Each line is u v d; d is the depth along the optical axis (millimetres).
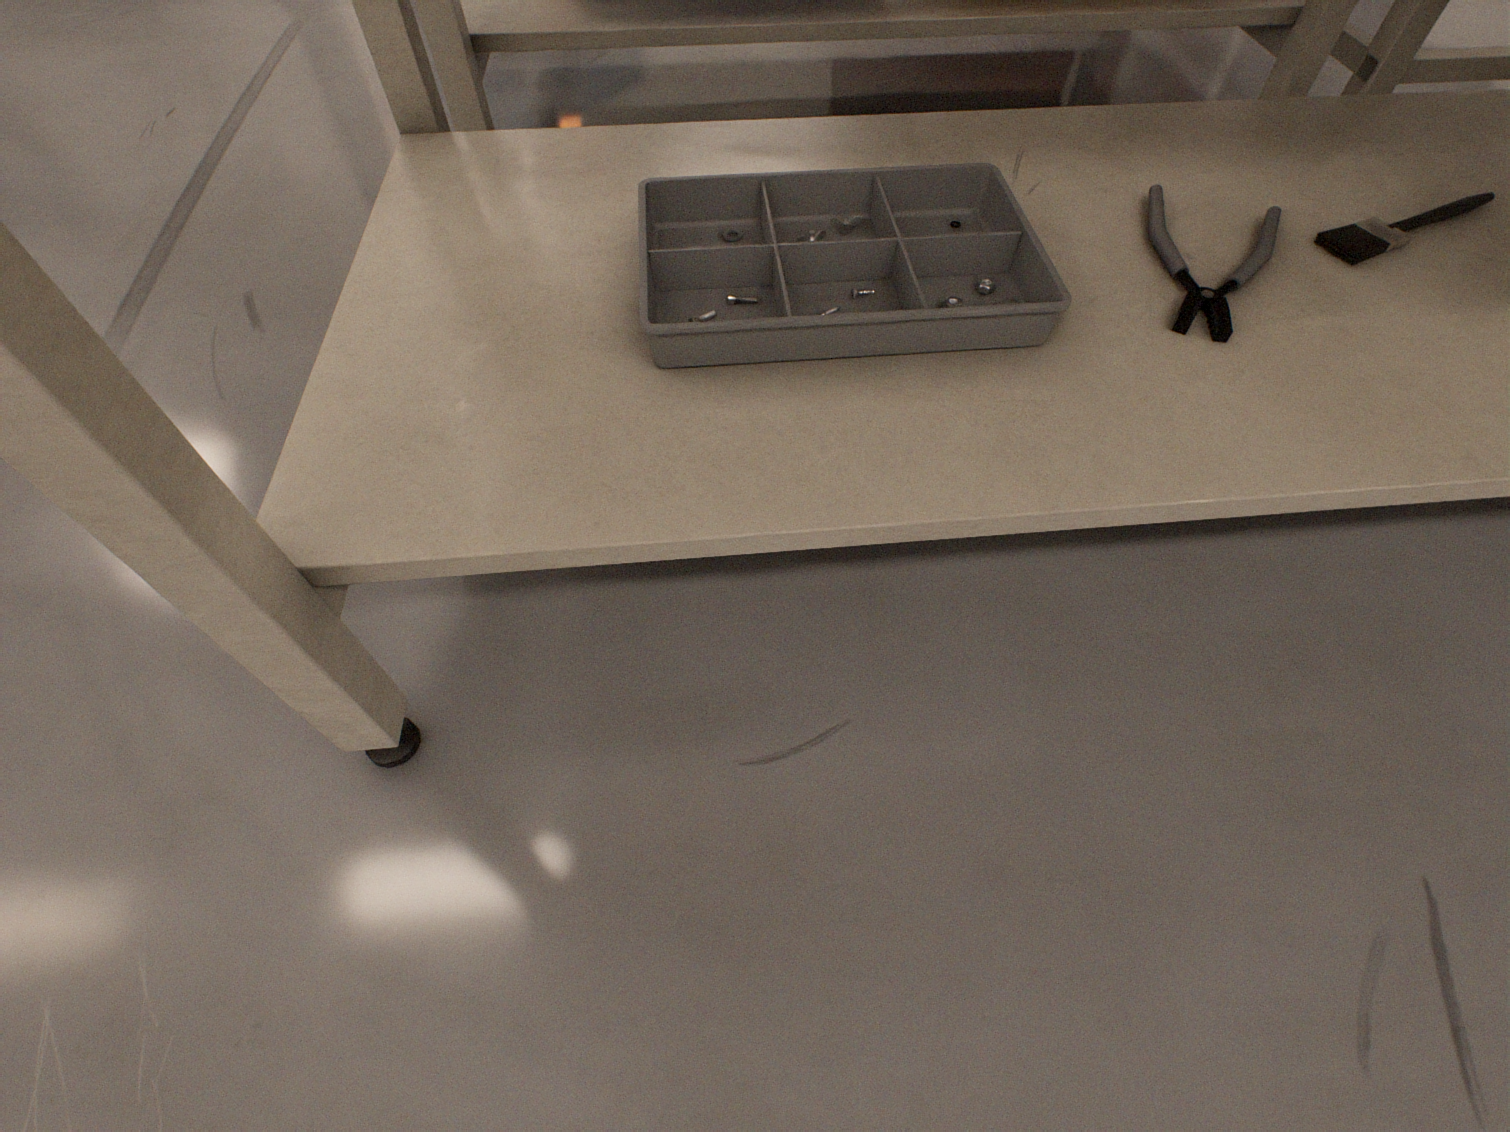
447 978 488
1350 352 549
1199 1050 467
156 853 533
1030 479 475
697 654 629
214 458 757
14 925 506
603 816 550
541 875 526
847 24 912
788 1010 479
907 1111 448
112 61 1309
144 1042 467
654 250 559
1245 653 631
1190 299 568
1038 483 473
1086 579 675
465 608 654
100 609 652
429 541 444
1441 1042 470
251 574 385
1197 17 943
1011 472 479
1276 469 481
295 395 812
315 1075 458
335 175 1085
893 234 581
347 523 452
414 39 691
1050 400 518
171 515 331
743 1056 464
